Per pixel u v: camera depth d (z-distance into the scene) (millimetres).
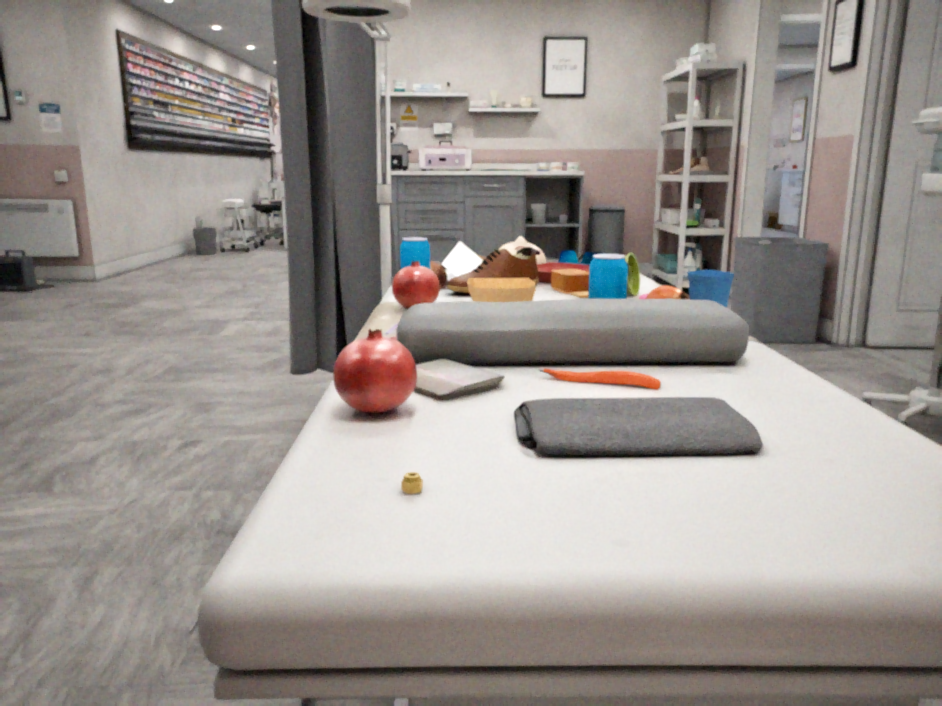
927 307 3880
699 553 558
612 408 820
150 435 2646
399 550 561
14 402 3022
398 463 726
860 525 604
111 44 6583
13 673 1415
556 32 6094
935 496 659
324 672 537
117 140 6665
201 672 1408
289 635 514
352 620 514
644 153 6309
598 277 1328
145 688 1368
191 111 8358
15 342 4051
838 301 3972
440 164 5835
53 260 6208
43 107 5954
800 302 4022
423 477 693
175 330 4357
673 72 5740
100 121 6363
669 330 1069
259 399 3056
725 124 5372
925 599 523
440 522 605
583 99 6208
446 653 521
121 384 3269
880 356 3779
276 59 2516
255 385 3253
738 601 520
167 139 7526
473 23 6069
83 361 3657
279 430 2694
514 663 528
